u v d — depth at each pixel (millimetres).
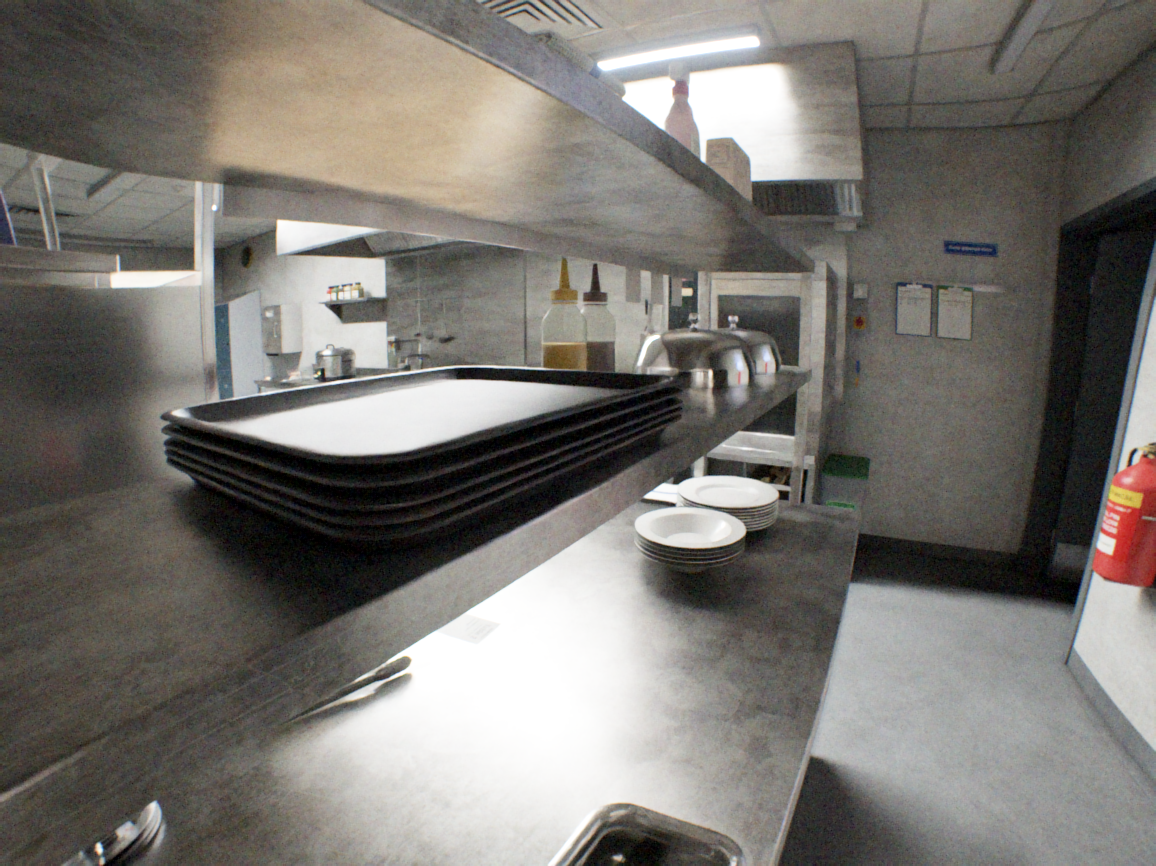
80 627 185
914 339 3013
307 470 266
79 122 266
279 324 5739
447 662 828
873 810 1366
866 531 3356
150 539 280
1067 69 1909
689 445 590
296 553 280
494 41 256
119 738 136
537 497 385
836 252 3155
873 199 2969
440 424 412
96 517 309
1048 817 1282
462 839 491
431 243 4532
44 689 150
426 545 300
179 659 173
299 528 316
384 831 490
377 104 302
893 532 3263
